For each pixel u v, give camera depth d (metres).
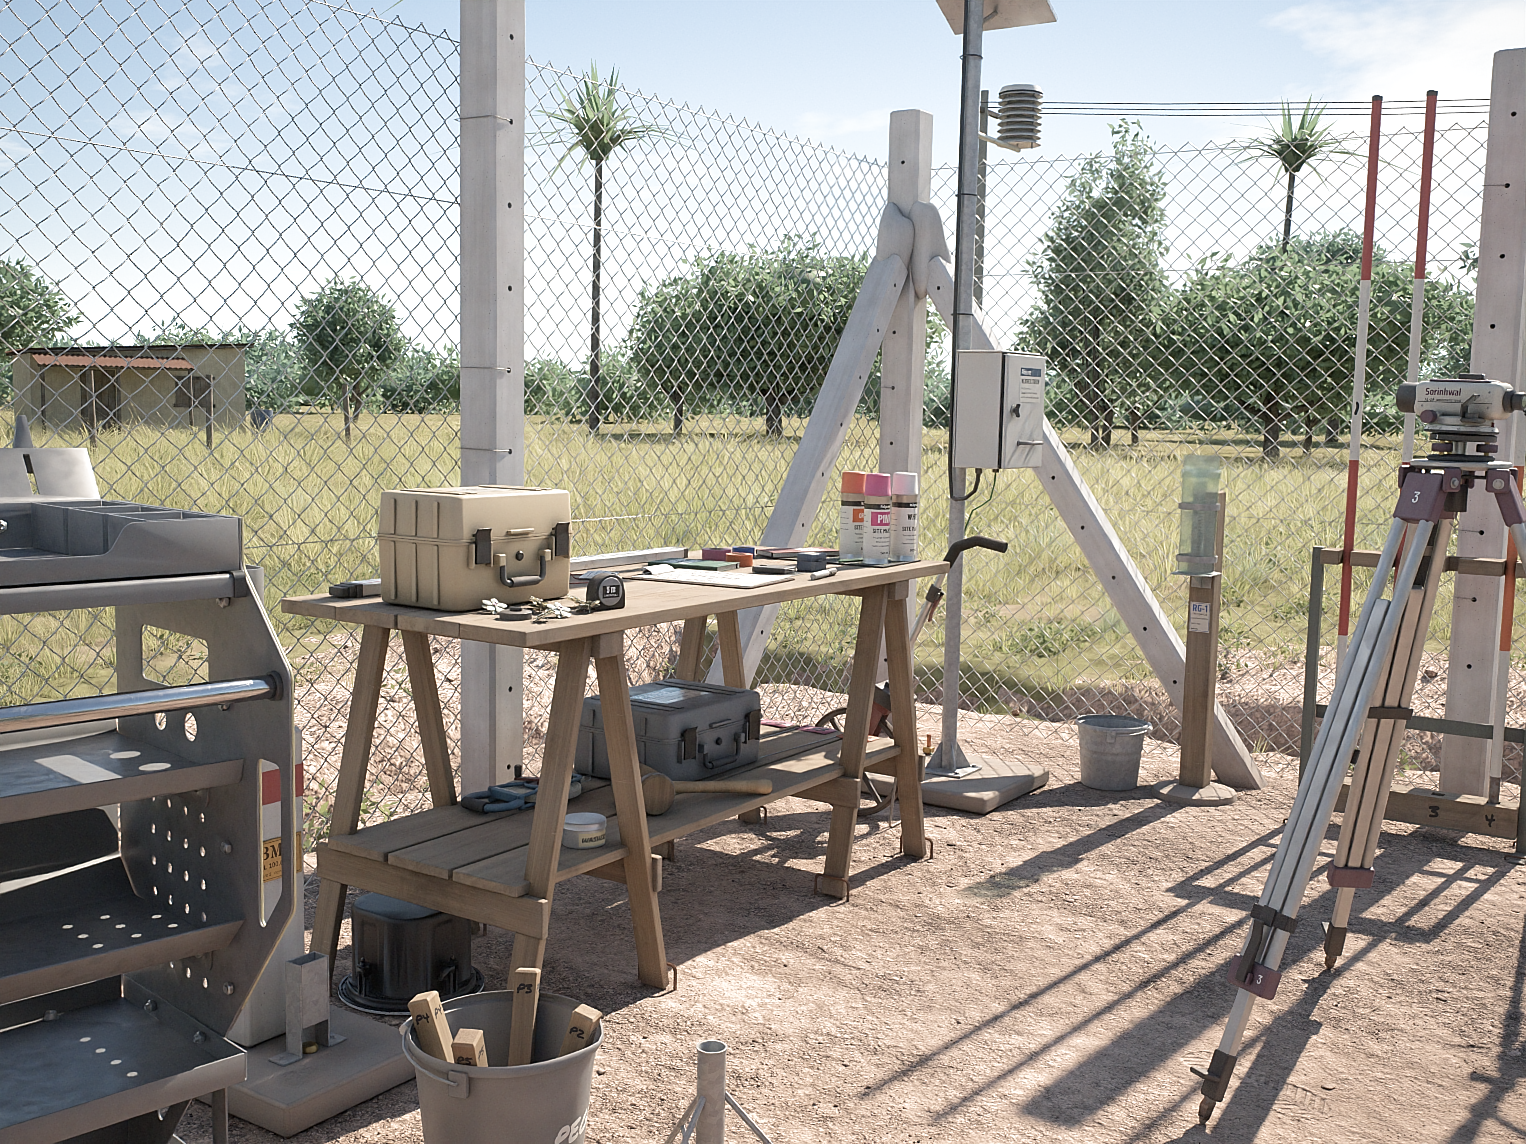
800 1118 2.502
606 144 46.036
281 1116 2.389
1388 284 42.380
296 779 2.616
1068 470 5.046
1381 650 2.532
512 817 3.149
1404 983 3.158
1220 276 43.710
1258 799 4.647
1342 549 4.329
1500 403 2.533
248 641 1.744
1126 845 4.123
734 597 3.087
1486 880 3.876
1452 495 2.609
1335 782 2.517
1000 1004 3.001
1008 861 3.953
